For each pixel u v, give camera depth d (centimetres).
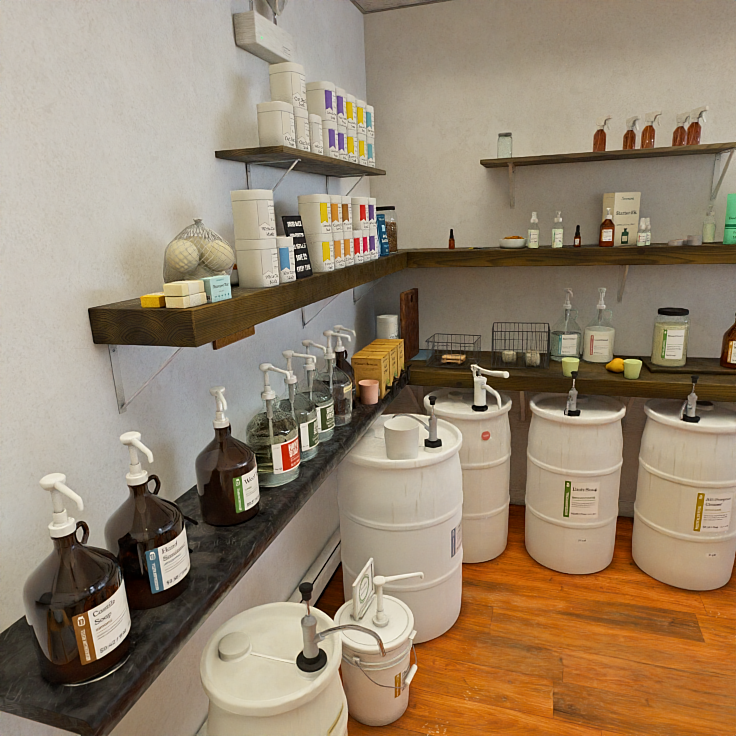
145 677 108.0
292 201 240.6
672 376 277.2
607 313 318.1
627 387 274.6
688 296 303.5
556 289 323.1
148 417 158.8
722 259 267.5
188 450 177.3
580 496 278.0
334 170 247.8
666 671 228.1
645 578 285.9
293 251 178.5
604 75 289.1
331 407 212.9
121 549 118.8
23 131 117.8
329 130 216.6
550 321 328.7
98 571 104.1
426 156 325.9
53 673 102.5
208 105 179.8
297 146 191.8
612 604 268.0
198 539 149.7
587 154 274.2
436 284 343.4
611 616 260.1
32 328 121.8
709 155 284.3
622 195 284.4
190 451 178.4
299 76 188.8
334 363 228.6
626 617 259.1
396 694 206.8
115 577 106.6
